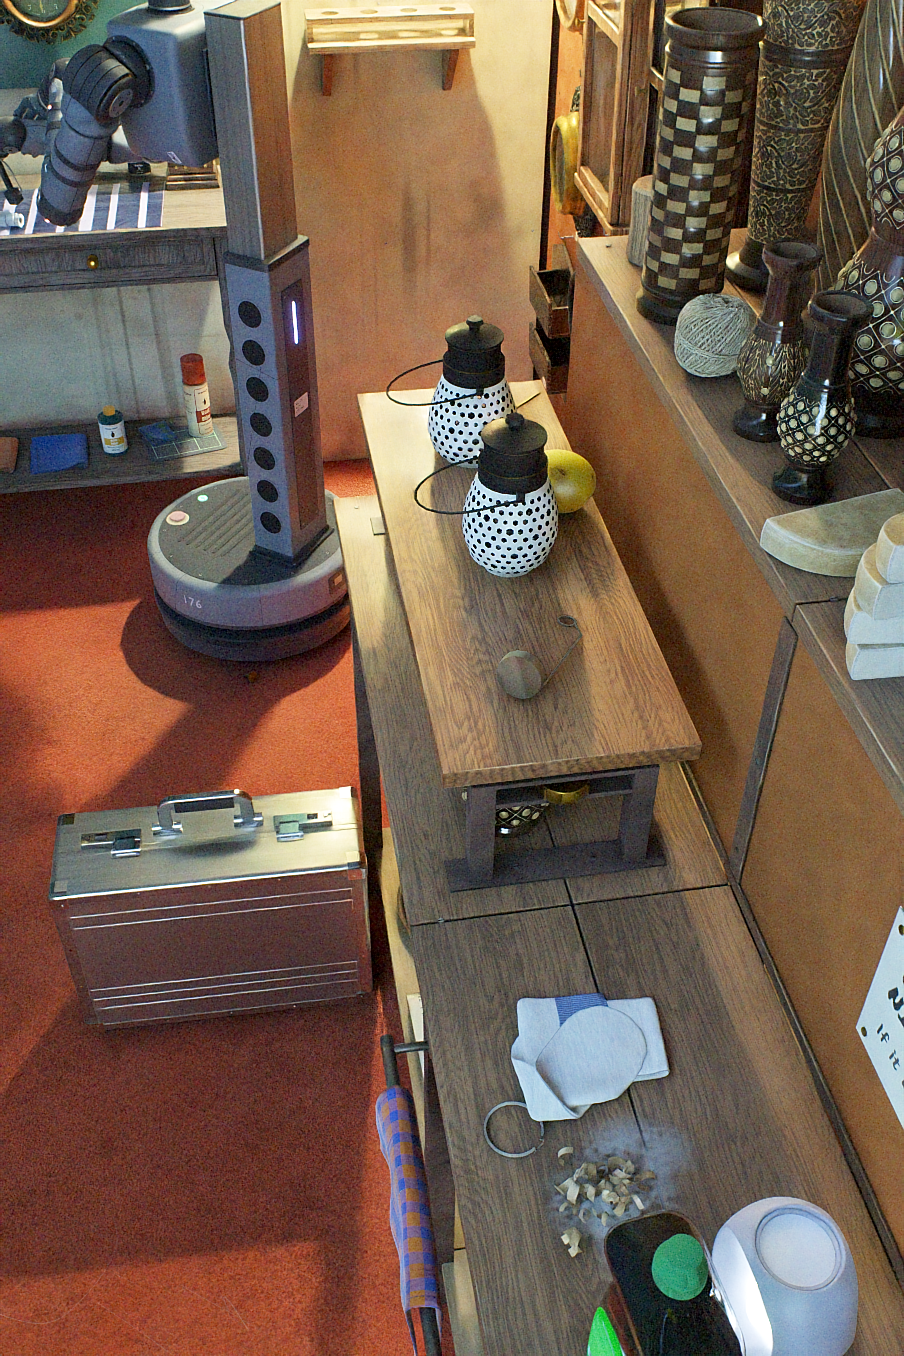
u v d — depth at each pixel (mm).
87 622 2876
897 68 1203
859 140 1245
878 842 961
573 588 1357
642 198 1504
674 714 1215
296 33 2708
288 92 2781
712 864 1310
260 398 2444
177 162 2186
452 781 1163
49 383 3118
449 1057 1141
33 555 3064
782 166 1425
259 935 1972
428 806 1367
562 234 2943
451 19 2640
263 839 1936
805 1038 1139
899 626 967
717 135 1307
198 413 3042
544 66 2834
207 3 2152
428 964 1215
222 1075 2028
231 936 1965
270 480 2560
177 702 2679
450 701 1226
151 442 3060
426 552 1402
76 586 2975
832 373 1097
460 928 1247
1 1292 1774
